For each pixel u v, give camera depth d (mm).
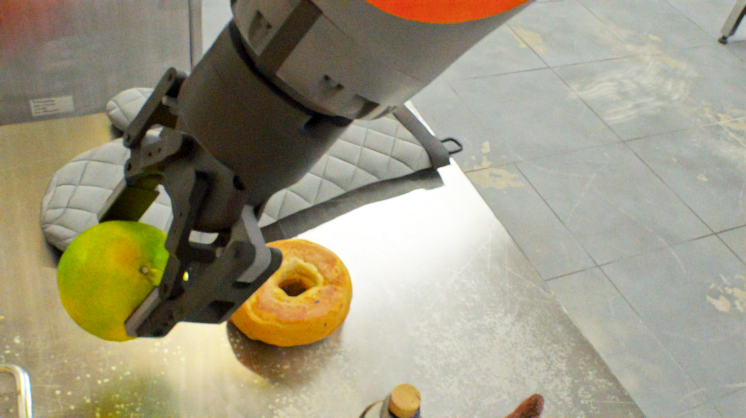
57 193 531
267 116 317
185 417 443
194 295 347
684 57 2681
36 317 478
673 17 2906
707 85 2559
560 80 2440
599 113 2331
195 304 345
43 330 471
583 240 1892
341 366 485
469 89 2320
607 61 2578
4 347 459
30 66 1573
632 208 2014
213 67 324
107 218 425
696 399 1581
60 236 505
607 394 500
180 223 357
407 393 360
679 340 1694
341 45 284
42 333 470
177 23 1644
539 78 2429
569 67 2510
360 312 520
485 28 295
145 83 1719
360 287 536
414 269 557
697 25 2888
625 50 2655
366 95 304
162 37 1654
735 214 2061
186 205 356
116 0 1548
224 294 345
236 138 324
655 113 2379
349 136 618
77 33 1564
